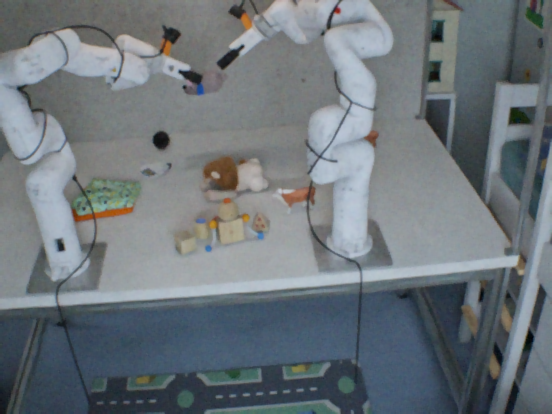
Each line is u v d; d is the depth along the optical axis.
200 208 1.965
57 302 1.586
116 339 2.725
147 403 2.401
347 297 2.933
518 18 2.826
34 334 2.444
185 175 2.148
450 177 2.084
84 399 2.424
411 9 2.263
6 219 1.943
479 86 3.028
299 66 2.340
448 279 1.731
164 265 1.719
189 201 2.002
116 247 1.797
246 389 2.457
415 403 2.372
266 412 2.357
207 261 1.730
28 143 1.470
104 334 2.753
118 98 2.330
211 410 2.370
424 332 2.710
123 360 2.614
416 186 2.040
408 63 2.374
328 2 1.487
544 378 1.859
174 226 1.883
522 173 1.990
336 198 1.651
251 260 1.729
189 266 1.713
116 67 1.615
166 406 2.389
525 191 1.592
